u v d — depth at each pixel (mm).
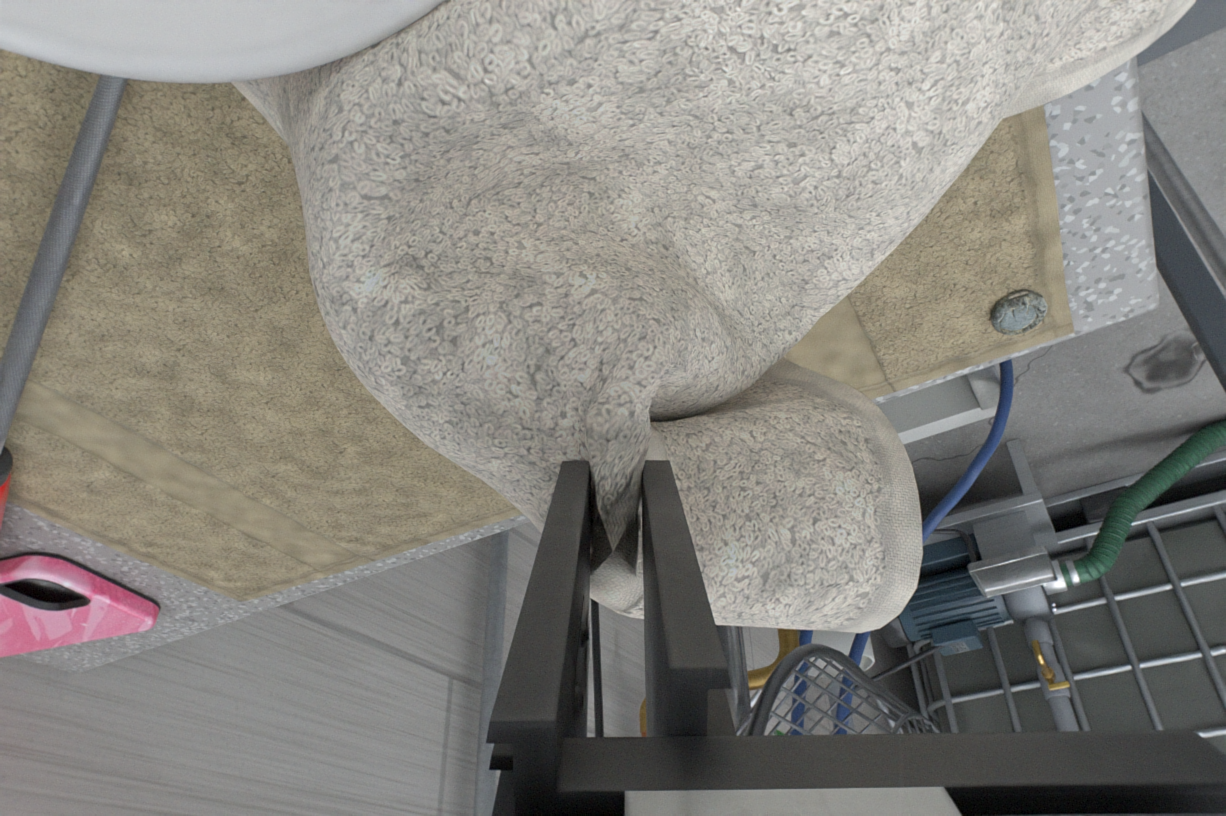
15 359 249
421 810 747
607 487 124
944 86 127
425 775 764
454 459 148
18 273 240
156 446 315
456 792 791
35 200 219
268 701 648
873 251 162
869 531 153
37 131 202
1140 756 62
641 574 133
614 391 125
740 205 152
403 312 129
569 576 84
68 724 520
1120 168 225
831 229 153
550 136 127
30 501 345
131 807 536
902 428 1507
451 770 795
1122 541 1887
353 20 111
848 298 259
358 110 114
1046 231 238
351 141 115
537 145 129
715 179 145
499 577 913
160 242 232
